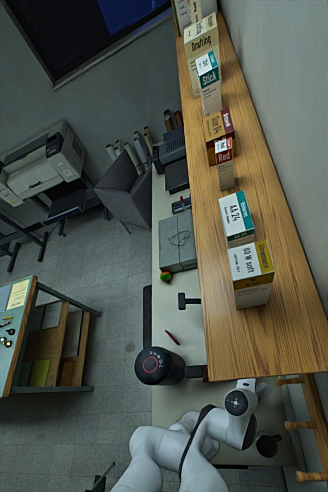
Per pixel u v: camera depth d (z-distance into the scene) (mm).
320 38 238
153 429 606
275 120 431
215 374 361
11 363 1429
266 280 290
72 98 2144
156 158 1476
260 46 448
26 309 1593
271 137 476
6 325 1583
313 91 270
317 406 432
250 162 507
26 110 2206
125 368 2146
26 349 2003
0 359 1471
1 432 2393
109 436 1951
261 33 429
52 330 1975
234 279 284
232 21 684
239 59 673
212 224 479
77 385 2028
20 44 1798
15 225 2989
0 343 1532
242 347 362
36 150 2276
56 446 2098
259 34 442
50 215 2910
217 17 843
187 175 1413
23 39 1774
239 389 543
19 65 1909
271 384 860
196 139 610
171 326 1109
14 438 2304
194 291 1137
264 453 735
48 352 1894
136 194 1957
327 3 217
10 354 1454
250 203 464
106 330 2400
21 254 3598
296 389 637
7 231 3724
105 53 1874
